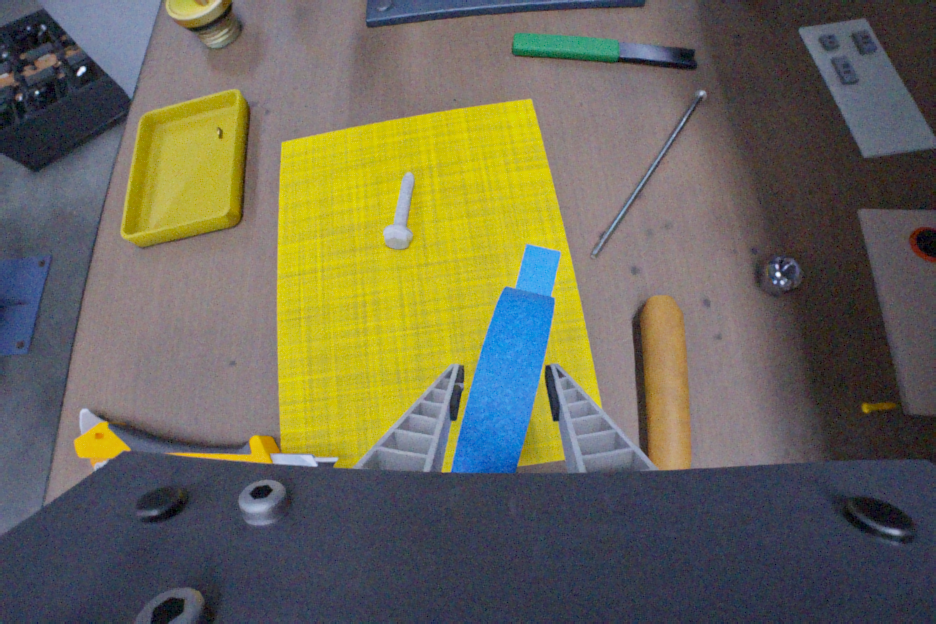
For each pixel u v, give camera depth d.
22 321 1.250
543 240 0.262
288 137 0.303
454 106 0.298
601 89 0.294
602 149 0.279
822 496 0.051
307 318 0.260
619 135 0.282
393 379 0.246
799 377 0.229
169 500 0.053
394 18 0.321
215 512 0.053
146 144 0.303
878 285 0.237
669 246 0.257
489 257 0.262
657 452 0.208
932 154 0.261
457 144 0.286
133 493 0.056
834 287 0.241
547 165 0.277
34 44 1.430
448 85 0.304
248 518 0.051
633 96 0.290
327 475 0.062
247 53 0.334
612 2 0.312
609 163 0.276
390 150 0.289
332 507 0.055
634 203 0.263
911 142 0.262
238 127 0.291
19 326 1.245
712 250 0.254
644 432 0.229
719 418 0.227
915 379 0.218
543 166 0.277
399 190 0.279
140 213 0.290
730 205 0.262
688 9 0.312
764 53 0.295
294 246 0.274
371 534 0.050
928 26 0.291
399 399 0.242
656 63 0.293
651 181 0.270
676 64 0.290
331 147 0.294
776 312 0.240
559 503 0.055
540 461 0.227
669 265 0.254
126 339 0.268
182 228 0.272
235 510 0.054
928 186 0.255
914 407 0.214
